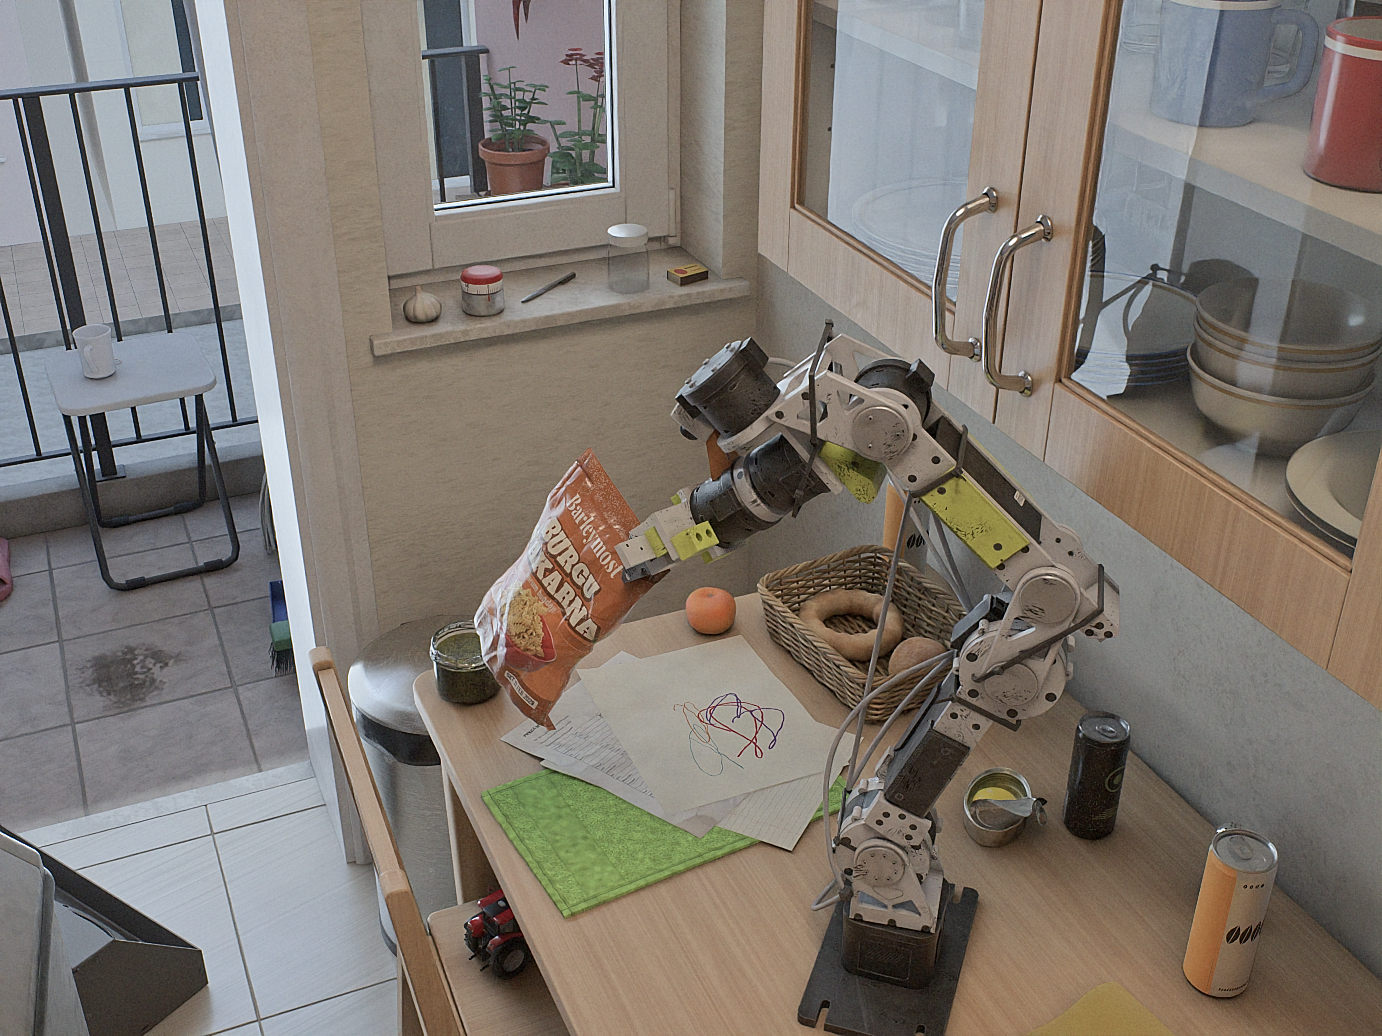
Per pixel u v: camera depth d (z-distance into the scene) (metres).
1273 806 1.537
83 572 3.436
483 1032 1.727
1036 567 1.165
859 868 1.339
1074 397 1.166
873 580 1.956
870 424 1.130
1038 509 1.204
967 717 1.247
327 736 2.499
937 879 1.405
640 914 1.485
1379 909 1.429
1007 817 1.578
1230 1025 1.369
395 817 2.268
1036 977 1.417
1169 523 1.091
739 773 1.660
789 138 1.513
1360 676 0.950
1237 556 1.032
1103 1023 1.350
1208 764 1.619
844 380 1.123
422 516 2.372
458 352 2.268
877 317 1.422
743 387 1.163
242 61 1.959
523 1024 1.737
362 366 2.217
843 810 1.373
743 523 1.223
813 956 1.439
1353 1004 1.390
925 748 1.266
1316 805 1.479
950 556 1.262
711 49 2.261
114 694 3.042
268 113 1.988
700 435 1.216
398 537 2.372
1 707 3.004
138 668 3.118
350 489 2.290
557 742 1.712
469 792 1.640
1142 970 1.425
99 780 2.816
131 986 2.248
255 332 2.304
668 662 1.847
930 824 1.304
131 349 3.387
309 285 2.115
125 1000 2.246
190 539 3.564
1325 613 0.967
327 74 2.009
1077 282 1.142
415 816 2.248
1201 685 1.604
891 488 1.916
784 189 1.545
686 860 1.545
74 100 3.213
